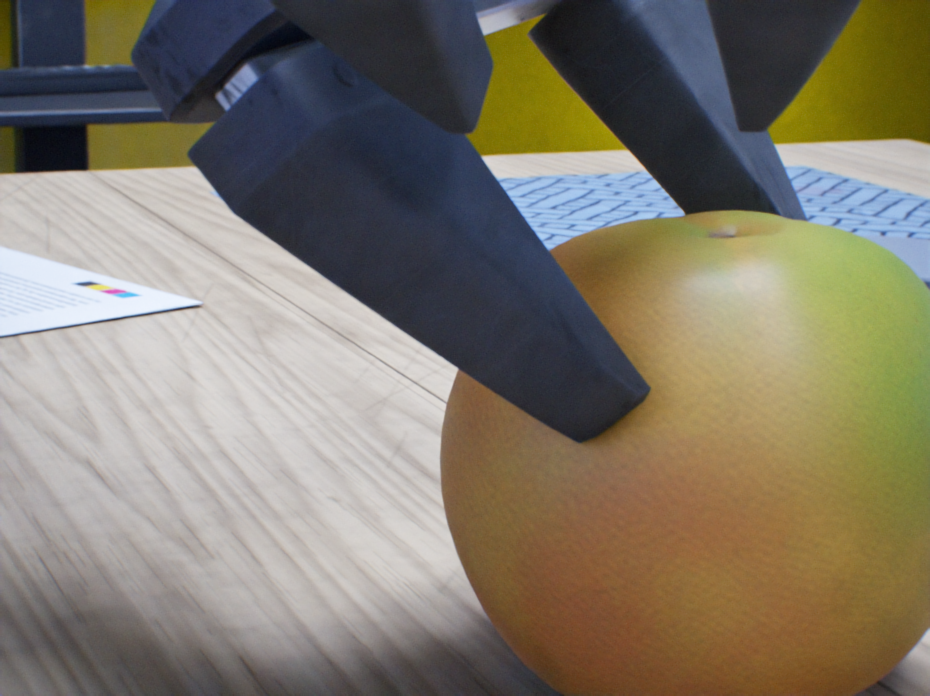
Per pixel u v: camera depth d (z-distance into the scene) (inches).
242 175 12.84
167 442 22.57
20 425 23.13
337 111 12.67
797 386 13.85
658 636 14.16
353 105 12.82
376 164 12.71
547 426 14.20
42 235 34.65
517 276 13.19
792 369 13.89
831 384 13.90
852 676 14.52
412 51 11.99
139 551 19.02
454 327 13.27
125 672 16.20
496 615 15.10
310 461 21.96
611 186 40.70
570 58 17.27
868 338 14.18
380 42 11.97
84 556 18.86
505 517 14.44
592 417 13.70
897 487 14.01
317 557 18.95
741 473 13.73
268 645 16.81
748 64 11.48
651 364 13.97
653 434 13.84
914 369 14.33
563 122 92.13
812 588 13.91
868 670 14.60
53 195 38.72
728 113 17.03
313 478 21.36
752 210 16.93
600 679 14.63
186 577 18.36
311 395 24.66
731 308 14.10
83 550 19.02
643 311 14.19
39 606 17.58
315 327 28.23
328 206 12.82
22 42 70.09
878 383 14.07
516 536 14.39
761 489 13.73
